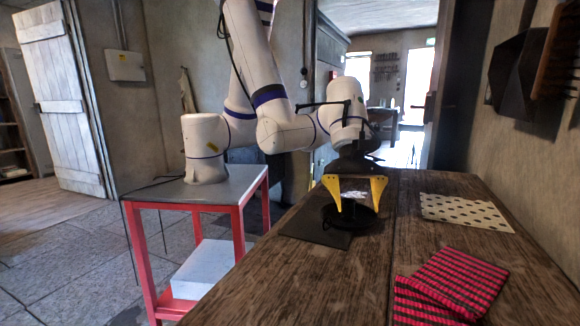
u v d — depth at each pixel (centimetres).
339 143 59.5
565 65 39.8
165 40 276.2
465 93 125.0
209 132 99.0
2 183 342.6
